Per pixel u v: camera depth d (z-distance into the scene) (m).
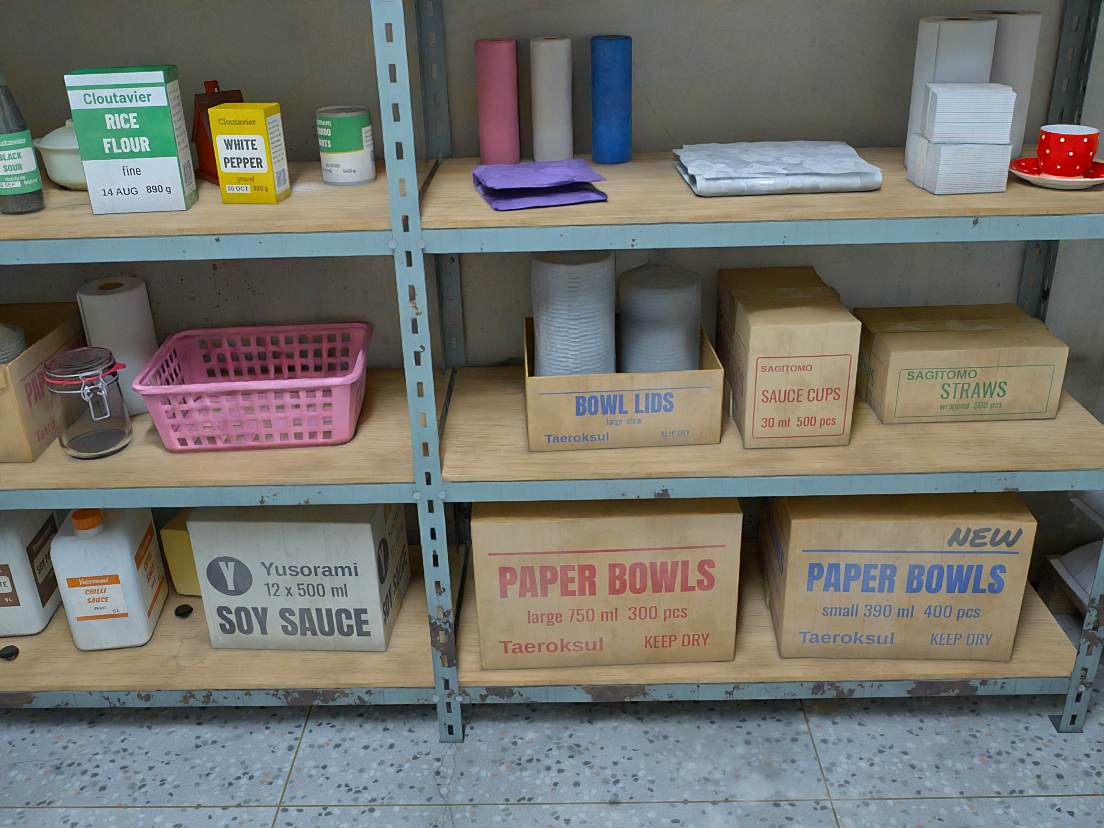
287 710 1.905
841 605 1.744
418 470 1.592
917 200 1.463
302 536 1.750
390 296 1.954
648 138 1.825
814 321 1.572
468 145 1.834
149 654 1.858
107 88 1.449
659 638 1.769
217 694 1.784
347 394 1.654
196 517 1.762
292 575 1.783
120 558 1.793
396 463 1.642
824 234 1.431
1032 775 1.707
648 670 1.781
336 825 1.654
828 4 1.728
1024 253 1.904
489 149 1.741
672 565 1.707
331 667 1.812
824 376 1.596
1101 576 1.659
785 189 1.502
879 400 1.723
